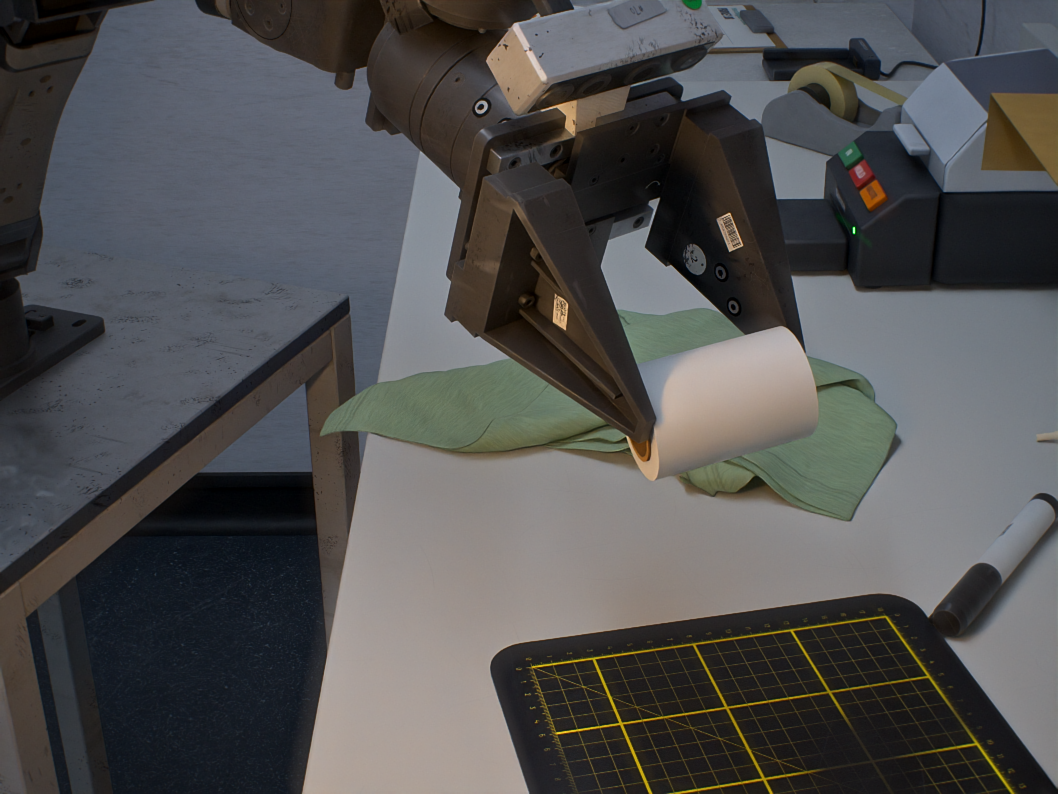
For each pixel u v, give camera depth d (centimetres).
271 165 228.1
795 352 58.7
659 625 77.8
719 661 75.2
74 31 93.3
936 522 86.5
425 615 79.1
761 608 79.4
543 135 59.3
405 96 64.2
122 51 220.2
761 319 62.2
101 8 85.7
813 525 86.4
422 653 76.3
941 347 106.2
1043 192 111.0
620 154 60.9
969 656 75.7
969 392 100.3
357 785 67.9
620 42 57.0
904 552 83.9
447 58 63.1
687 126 62.0
